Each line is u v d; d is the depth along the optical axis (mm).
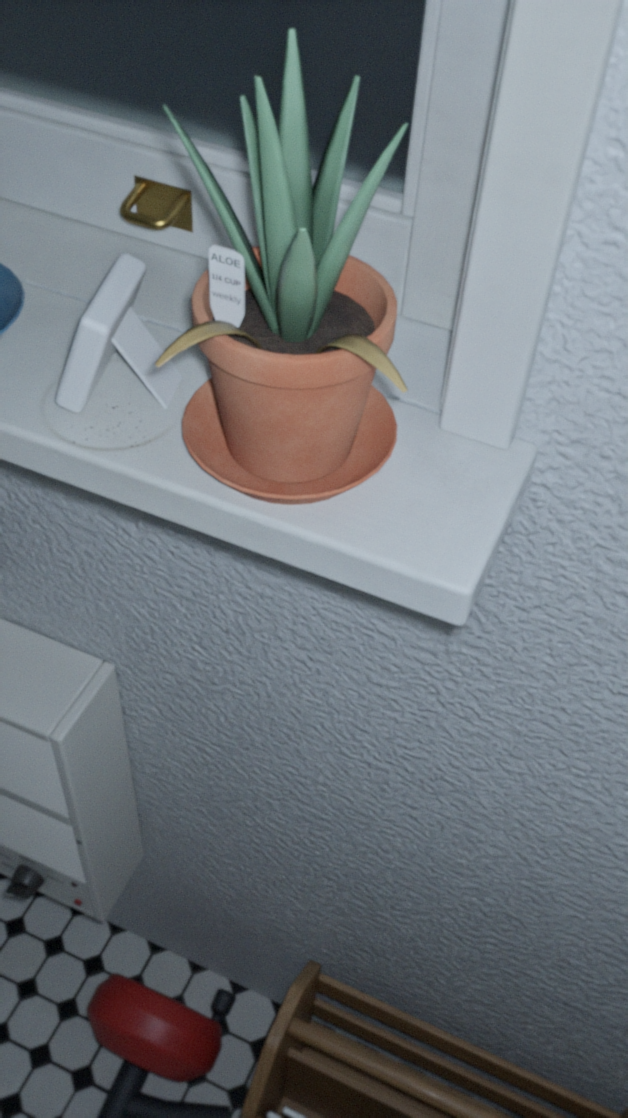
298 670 811
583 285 494
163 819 1103
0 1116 1235
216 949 1299
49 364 592
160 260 666
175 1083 1267
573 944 920
